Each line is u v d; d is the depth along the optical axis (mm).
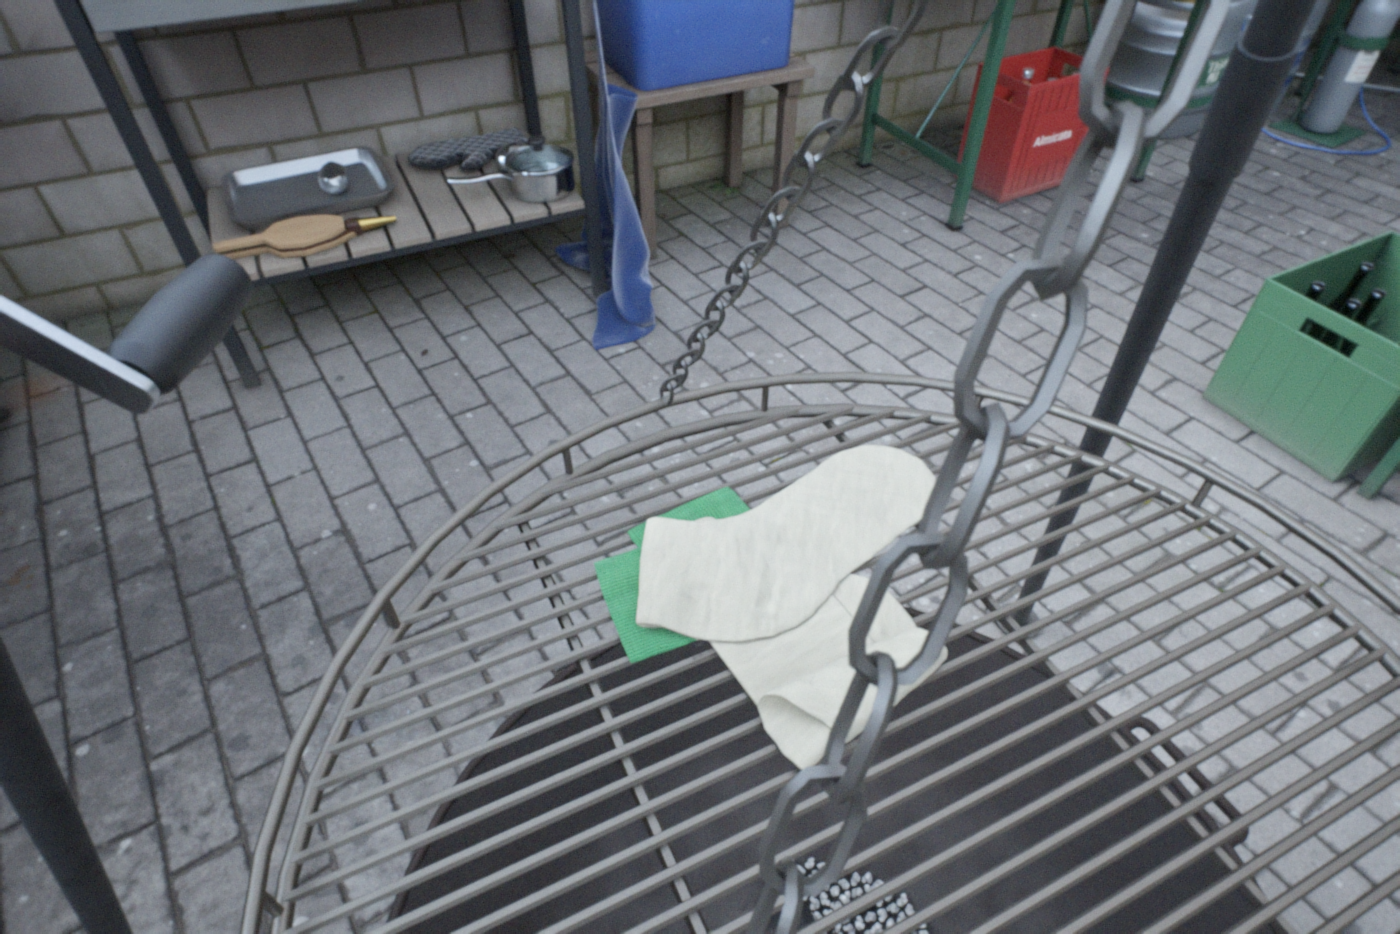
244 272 379
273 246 1674
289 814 1127
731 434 595
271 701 1251
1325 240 2248
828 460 569
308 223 1726
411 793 1148
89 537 1492
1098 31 107
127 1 1300
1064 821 768
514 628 473
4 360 1880
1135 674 449
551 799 770
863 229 2303
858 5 2384
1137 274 2125
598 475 563
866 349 1895
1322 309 1489
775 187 2236
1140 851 720
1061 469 1607
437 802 401
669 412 1737
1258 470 1603
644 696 832
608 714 440
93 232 1911
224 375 1839
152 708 1244
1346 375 1489
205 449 1660
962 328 1955
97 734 1214
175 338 336
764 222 346
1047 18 2708
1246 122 480
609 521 1514
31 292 1932
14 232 1842
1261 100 467
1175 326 1956
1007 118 2280
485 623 1353
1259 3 434
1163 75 2609
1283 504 1538
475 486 1581
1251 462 1619
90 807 1136
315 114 1956
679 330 1957
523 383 1810
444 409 1753
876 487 549
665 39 1836
